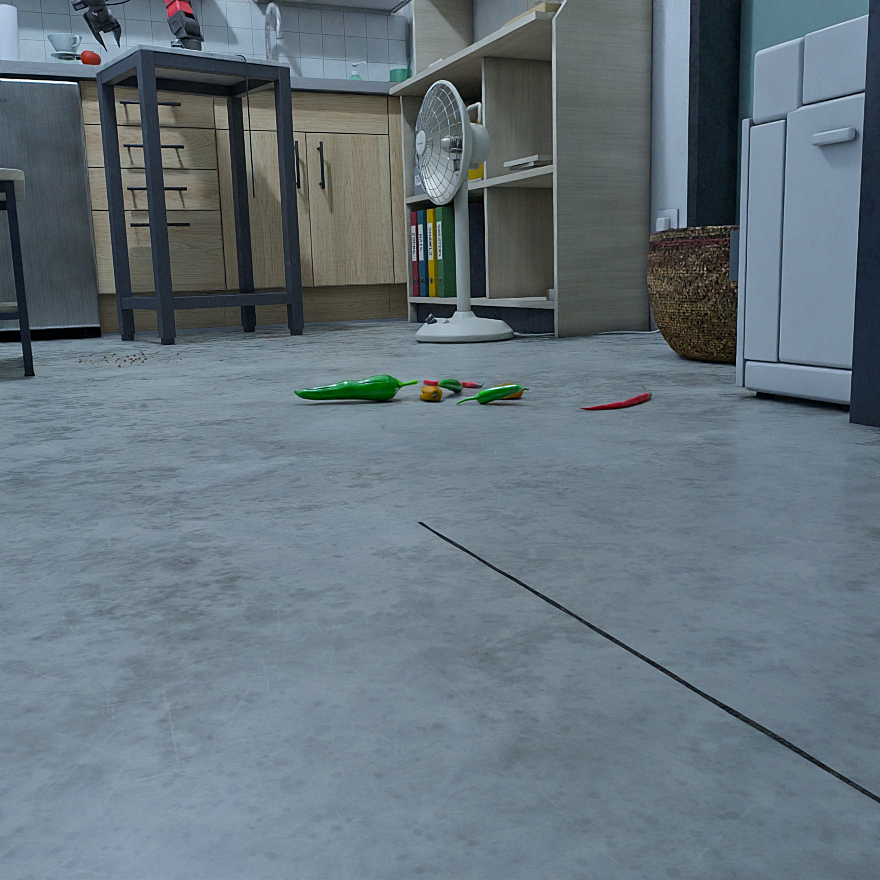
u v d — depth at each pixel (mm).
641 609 519
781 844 306
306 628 505
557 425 1136
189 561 632
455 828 320
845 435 1015
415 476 875
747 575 570
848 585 547
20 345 2940
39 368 2116
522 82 2908
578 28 2472
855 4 2111
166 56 2644
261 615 527
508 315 2903
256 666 458
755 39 2401
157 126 2650
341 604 541
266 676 446
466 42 3506
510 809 330
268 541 674
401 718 400
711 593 540
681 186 2521
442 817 326
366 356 2171
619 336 2556
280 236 3437
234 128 3146
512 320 2882
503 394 1319
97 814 335
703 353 1803
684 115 2481
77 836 322
